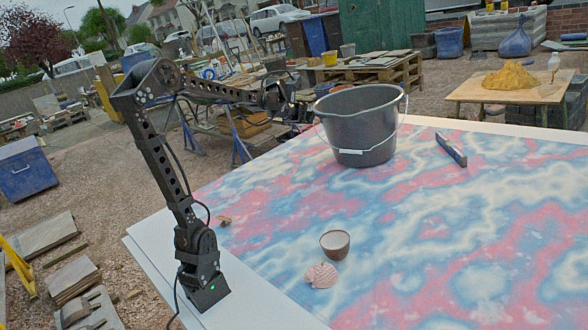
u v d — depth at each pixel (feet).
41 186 13.208
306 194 3.926
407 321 2.184
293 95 3.770
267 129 11.351
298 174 4.427
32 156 12.832
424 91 14.123
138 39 138.372
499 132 4.209
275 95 3.473
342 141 3.990
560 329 1.895
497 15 16.400
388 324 2.196
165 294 2.955
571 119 7.674
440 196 3.306
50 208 11.915
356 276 2.634
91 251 8.626
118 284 7.179
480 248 2.592
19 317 6.879
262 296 2.672
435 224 2.960
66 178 14.634
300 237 3.234
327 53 15.915
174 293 2.799
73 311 5.912
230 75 12.422
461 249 2.629
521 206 2.904
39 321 6.628
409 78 14.372
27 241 9.371
